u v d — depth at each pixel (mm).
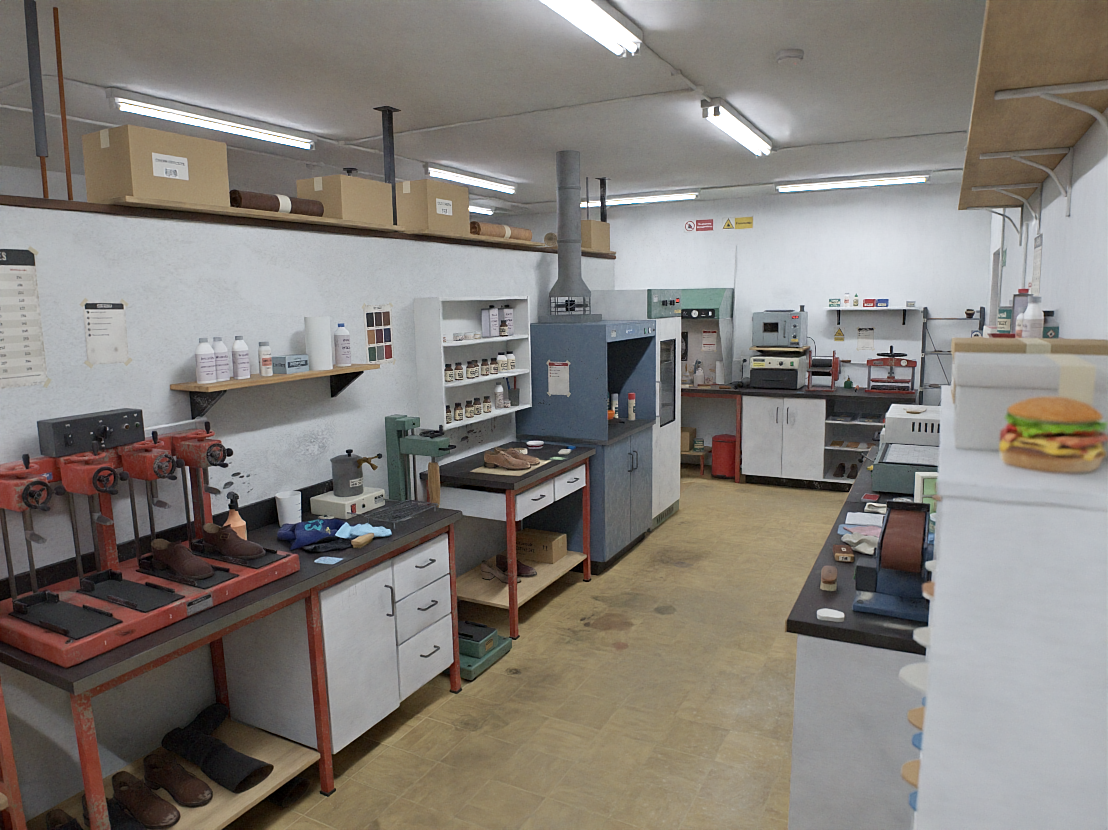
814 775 2121
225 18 2487
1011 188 3128
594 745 2998
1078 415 870
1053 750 847
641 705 3290
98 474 2185
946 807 913
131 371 2589
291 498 3084
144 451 2416
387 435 3723
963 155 5223
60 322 2362
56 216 2330
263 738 2762
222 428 2942
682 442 7657
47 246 2311
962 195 3353
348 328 3540
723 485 7127
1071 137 2089
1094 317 1816
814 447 6775
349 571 2756
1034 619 839
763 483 7122
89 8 2343
